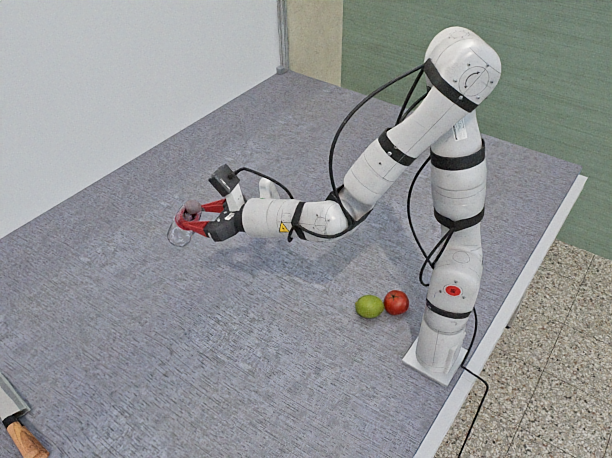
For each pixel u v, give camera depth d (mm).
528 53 2327
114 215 1612
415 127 762
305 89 2190
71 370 1213
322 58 2776
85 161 1672
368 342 1262
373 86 2919
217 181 919
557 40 2227
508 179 1728
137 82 1714
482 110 2615
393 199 1657
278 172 1767
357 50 2844
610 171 2416
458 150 834
